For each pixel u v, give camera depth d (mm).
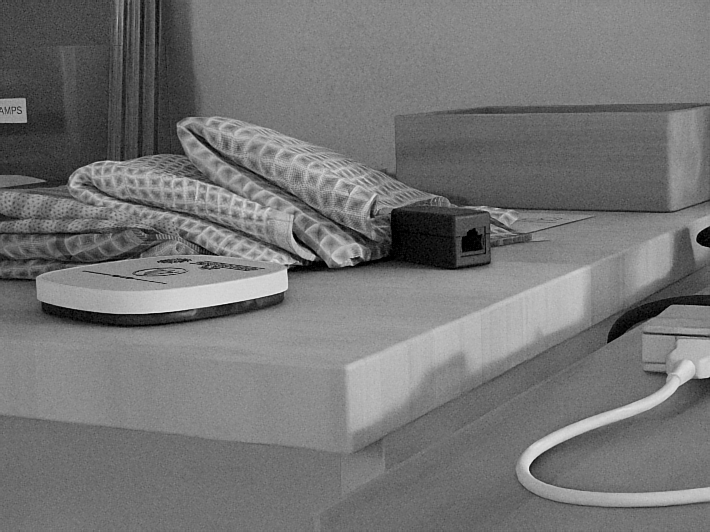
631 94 1032
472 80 1088
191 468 1265
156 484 1286
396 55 1116
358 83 1135
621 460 381
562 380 477
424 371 514
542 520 334
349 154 1147
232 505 1250
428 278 642
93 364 514
